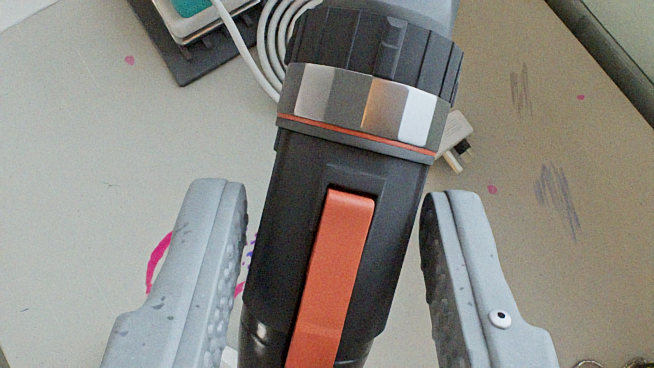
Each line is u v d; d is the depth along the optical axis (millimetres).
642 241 380
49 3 424
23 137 394
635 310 367
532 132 401
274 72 411
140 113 401
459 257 86
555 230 381
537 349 72
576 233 381
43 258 371
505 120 403
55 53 413
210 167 390
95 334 358
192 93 406
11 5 424
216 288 79
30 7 424
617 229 382
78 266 370
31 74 408
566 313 366
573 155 397
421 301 367
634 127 403
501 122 403
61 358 353
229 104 404
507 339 72
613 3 398
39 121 398
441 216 94
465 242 89
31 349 355
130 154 392
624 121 405
